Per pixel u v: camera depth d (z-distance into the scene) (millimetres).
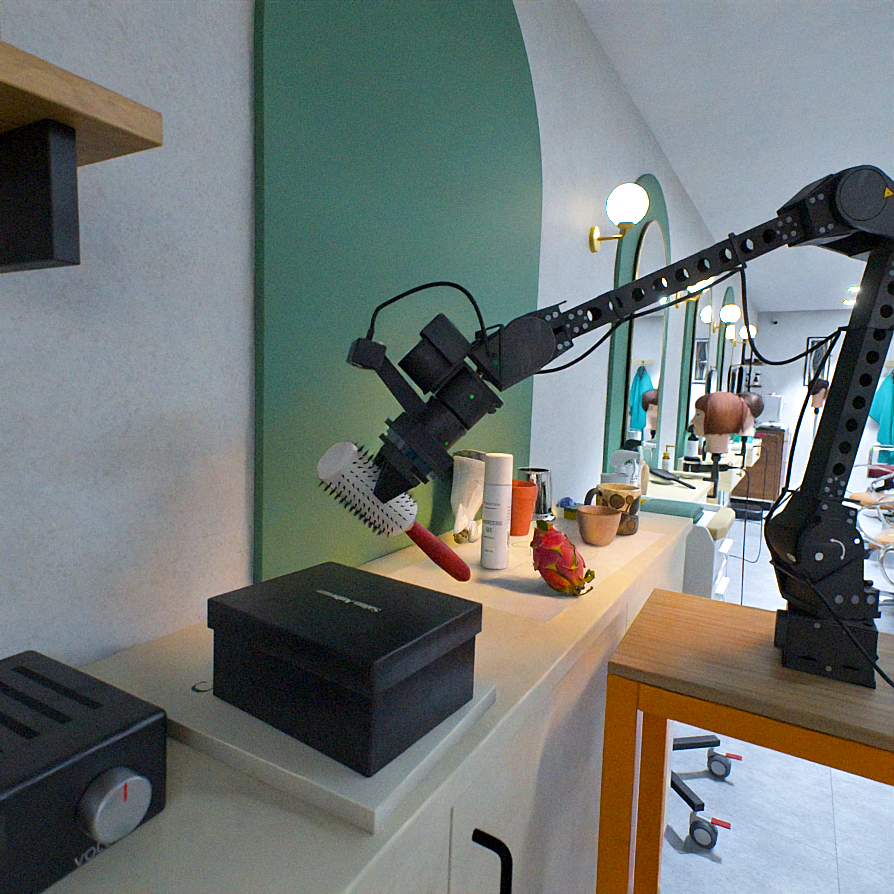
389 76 1001
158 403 713
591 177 1951
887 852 1669
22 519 600
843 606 714
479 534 1215
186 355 739
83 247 629
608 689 728
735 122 2432
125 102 456
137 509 701
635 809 749
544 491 1425
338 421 958
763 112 2344
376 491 631
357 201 956
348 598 573
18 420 590
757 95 2214
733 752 2076
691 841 1664
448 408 703
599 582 997
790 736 640
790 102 2263
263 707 528
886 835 1732
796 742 638
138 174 673
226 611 545
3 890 347
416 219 1099
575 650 760
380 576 641
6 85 396
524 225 1498
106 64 637
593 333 2104
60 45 600
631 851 742
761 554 4643
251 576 855
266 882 388
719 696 669
